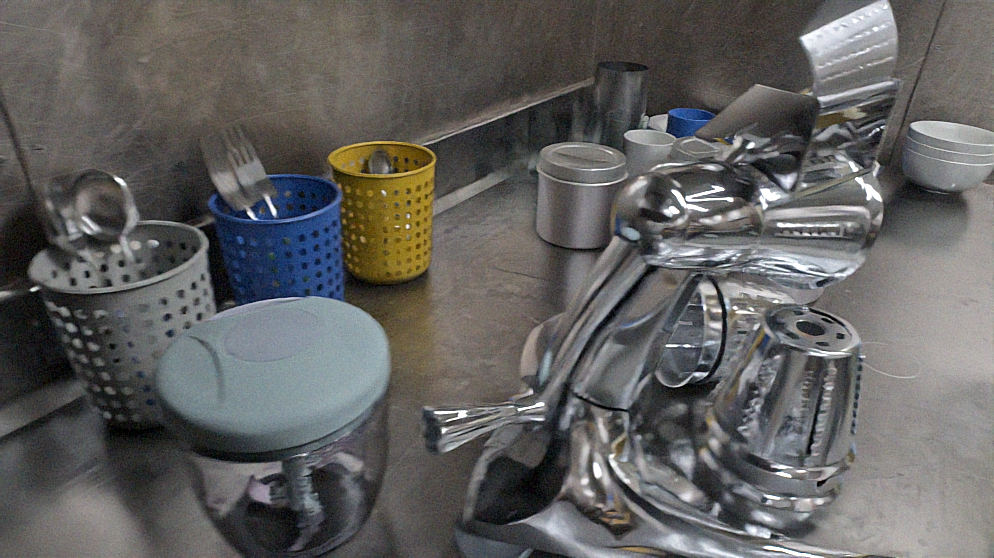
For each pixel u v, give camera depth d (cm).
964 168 98.3
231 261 55.4
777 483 44.9
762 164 37.3
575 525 37.9
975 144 96.4
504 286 71.3
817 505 45.2
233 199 57.0
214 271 61.4
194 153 58.0
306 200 62.7
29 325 48.6
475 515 39.7
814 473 43.5
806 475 43.4
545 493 38.1
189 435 32.3
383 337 38.7
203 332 36.9
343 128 72.7
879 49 35.5
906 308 70.7
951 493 47.1
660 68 135.3
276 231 52.8
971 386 58.7
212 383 33.2
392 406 52.9
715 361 52.1
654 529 37.5
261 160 64.5
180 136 56.4
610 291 36.0
